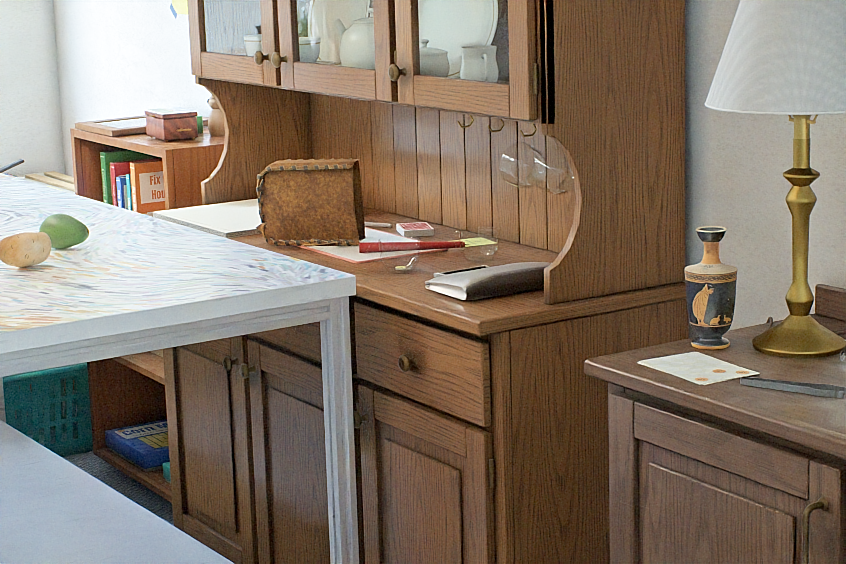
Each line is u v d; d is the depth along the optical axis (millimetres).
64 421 5032
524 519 2968
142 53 5028
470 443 2967
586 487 3033
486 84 2977
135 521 3810
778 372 2471
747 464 2332
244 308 2962
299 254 3457
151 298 2942
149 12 4947
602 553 3076
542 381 2943
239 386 3717
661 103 3004
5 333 2730
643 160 3002
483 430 2953
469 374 2940
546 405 2956
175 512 4109
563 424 2983
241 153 4078
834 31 2416
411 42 3162
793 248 2576
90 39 5346
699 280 2583
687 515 2457
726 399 2343
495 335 2893
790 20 2424
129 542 3682
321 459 3447
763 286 2958
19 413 5307
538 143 3395
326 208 3492
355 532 3173
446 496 3062
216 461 3877
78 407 5043
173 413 4040
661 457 2500
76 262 3279
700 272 2583
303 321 3043
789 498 2285
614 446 2575
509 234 3521
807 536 2207
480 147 3567
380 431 3246
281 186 3508
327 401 3126
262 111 4091
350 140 4016
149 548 3642
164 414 4966
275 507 3653
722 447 2370
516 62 2893
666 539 2504
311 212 3503
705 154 3037
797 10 2422
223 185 4066
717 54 2977
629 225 3007
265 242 3598
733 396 2356
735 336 2686
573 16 2873
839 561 2212
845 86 2409
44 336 2767
